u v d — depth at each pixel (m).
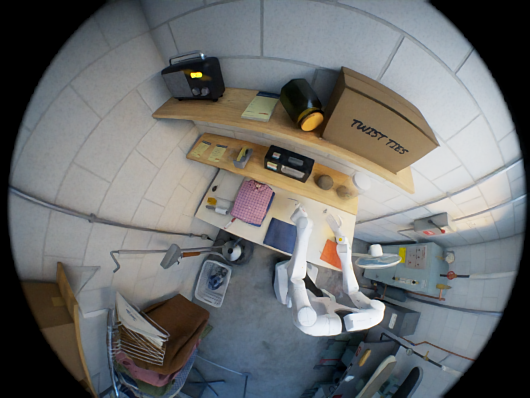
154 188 0.613
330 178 0.591
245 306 1.537
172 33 0.192
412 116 0.163
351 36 0.147
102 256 0.342
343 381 0.581
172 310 0.725
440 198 0.399
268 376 1.105
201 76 0.280
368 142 0.260
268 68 0.324
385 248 1.402
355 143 0.282
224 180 1.157
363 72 0.225
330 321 0.410
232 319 1.462
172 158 0.671
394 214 0.769
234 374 1.100
